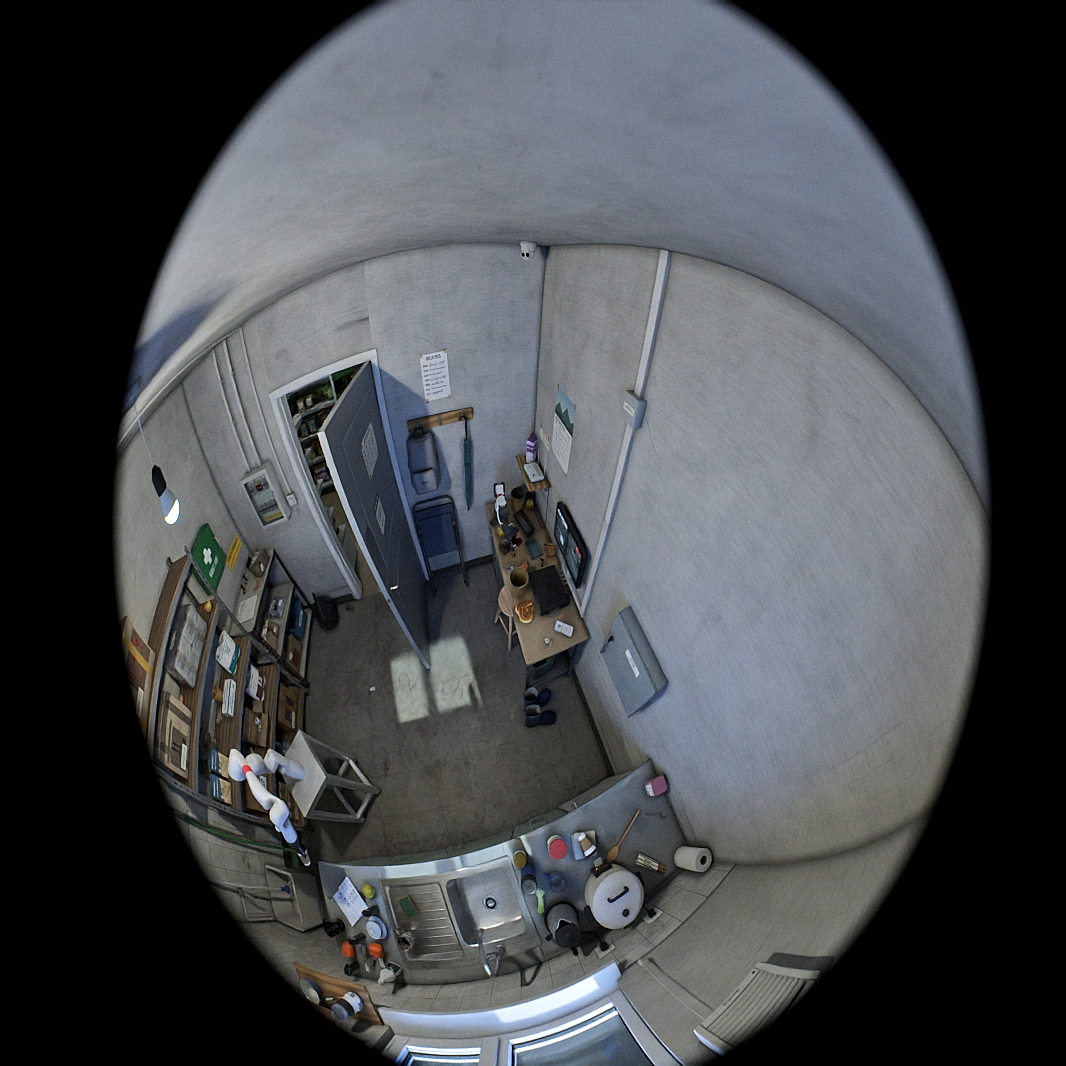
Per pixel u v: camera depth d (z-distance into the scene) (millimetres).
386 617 2423
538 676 2282
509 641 2375
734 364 565
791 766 436
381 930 406
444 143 154
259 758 471
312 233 243
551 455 2031
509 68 60
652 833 965
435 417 1853
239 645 926
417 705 1972
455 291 1414
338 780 963
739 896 378
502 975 428
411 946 399
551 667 2396
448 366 1696
